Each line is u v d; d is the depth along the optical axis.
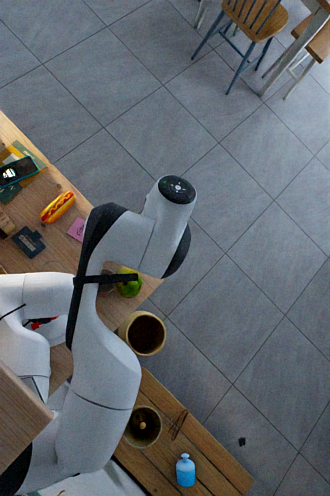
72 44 2.118
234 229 2.111
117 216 0.495
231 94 2.363
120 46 2.210
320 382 2.019
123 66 2.180
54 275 0.705
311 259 2.212
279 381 1.952
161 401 1.326
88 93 2.066
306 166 2.388
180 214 0.502
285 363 1.988
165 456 1.282
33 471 0.442
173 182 0.514
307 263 2.196
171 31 2.353
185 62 2.322
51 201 1.108
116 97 2.112
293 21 2.702
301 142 2.429
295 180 2.332
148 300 1.861
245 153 2.273
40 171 1.106
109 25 2.228
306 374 2.008
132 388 0.460
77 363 0.462
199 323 1.907
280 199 2.260
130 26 2.270
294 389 1.965
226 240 2.078
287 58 2.074
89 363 0.451
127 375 0.456
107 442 0.438
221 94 2.339
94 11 2.220
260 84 2.457
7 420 0.359
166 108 2.191
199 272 1.980
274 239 2.172
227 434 1.802
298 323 2.074
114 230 0.488
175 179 0.519
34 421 0.365
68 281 0.703
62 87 2.029
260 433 1.850
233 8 1.914
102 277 0.494
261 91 2.382
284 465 1.844
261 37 1.944
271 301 2.061
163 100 2.199
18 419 0.362
